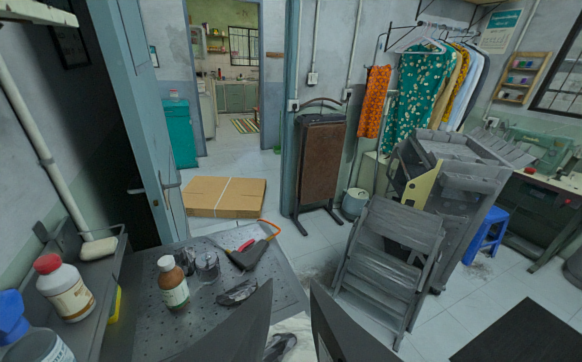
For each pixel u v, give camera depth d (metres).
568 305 1.605
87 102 0.859
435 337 1.363
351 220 2.269
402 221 1.340
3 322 0.276
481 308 1.546
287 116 1.818
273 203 2.497
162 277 0.489
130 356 0.458
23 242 0.441
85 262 0.555
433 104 1.800
